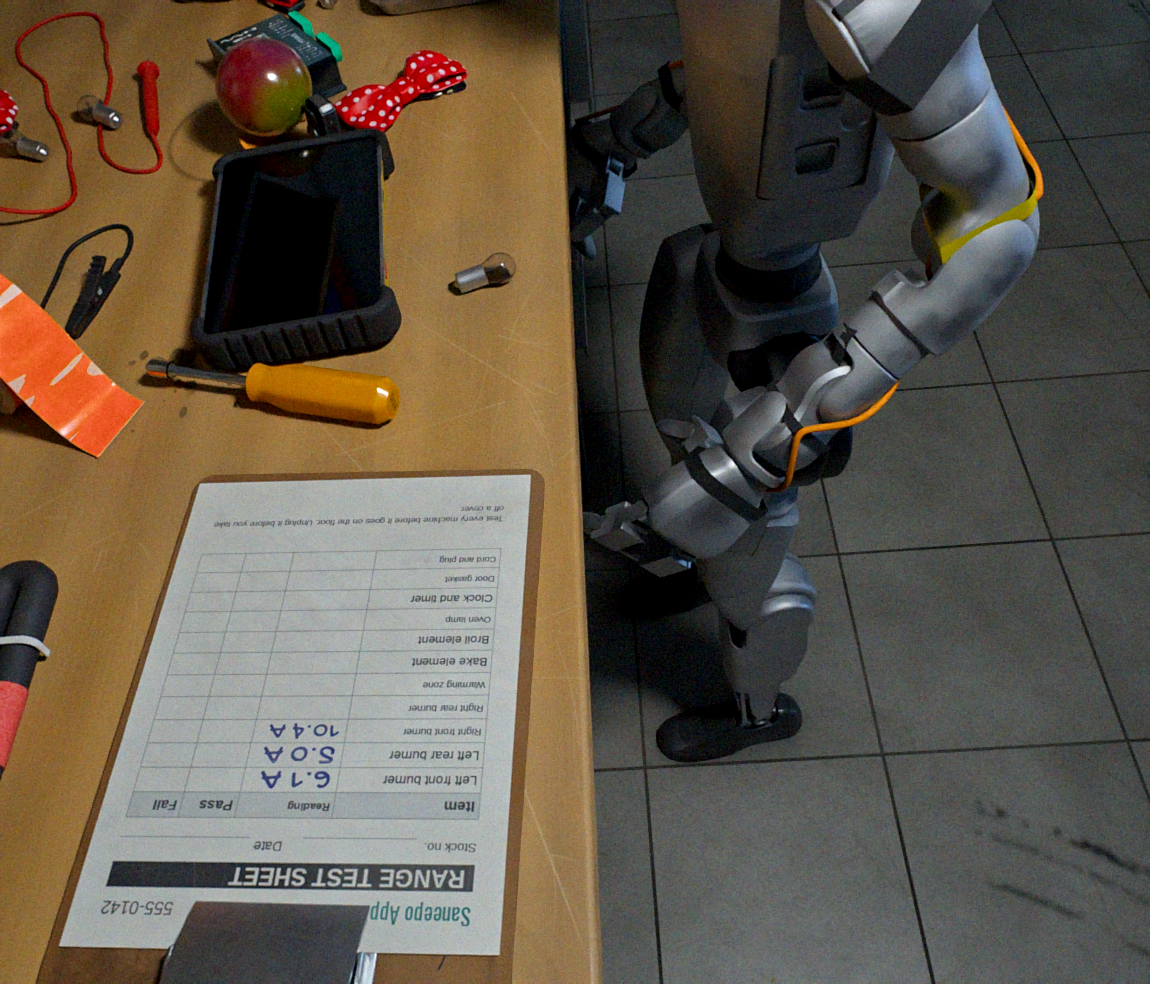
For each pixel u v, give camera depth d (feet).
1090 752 4.614
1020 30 8.025
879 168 2.476
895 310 2.340
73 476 2.260
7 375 2.198
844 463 3.069
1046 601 5.079
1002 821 4.472
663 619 5.225
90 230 2.788
